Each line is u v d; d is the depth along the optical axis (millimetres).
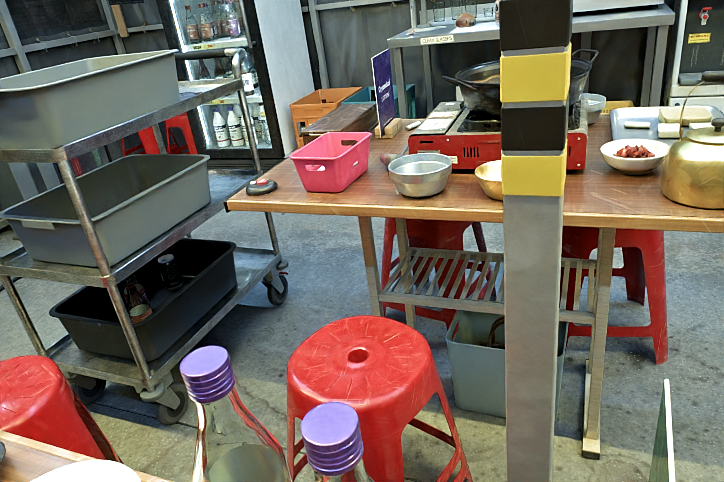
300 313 2095
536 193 565
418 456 1413
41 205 1574
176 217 1617
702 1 2411
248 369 1827
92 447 1188
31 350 2104
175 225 1626
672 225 868
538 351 655
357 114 1500
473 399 1499
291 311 2116
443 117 1246
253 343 1957
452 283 1716
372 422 974
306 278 2335
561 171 545
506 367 686
